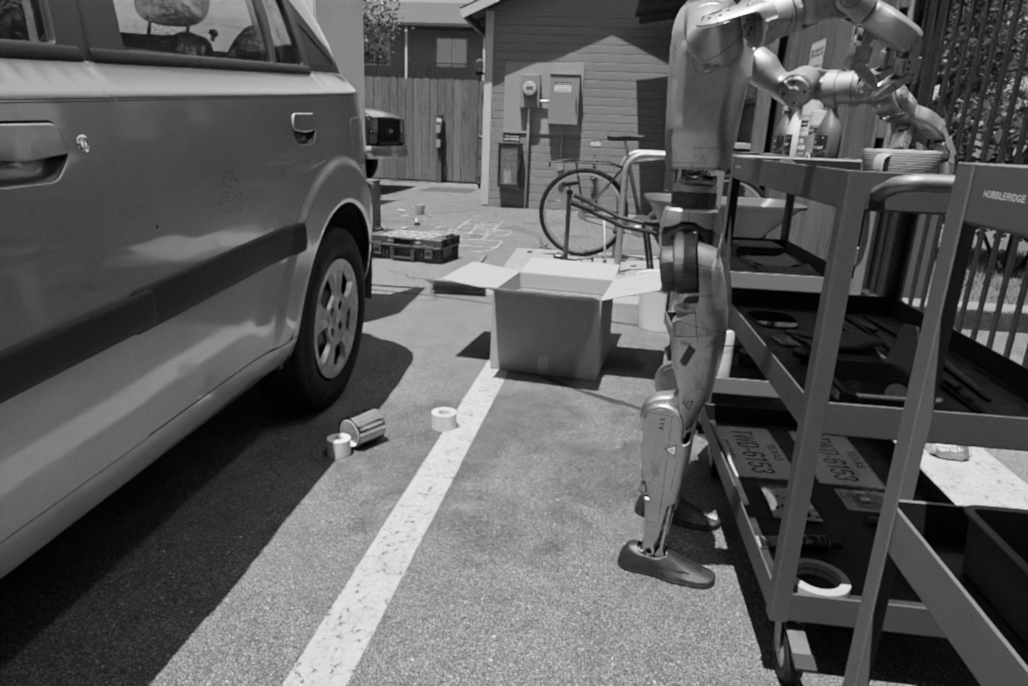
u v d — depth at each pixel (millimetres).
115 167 1107
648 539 1454
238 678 1150
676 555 1462
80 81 1048
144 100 1180
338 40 2993
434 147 12501
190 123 1310
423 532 1592
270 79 1691
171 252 1265
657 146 8442
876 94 1029
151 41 1974
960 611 590
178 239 1282
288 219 1739
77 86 1035
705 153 1278
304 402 2116
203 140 1352
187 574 1409
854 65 1030
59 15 1051
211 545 1509
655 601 1387
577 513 1700
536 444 2071
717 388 2189
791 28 987
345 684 1147
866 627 762
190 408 1429
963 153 4919
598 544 1574
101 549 1479
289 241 1731
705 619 1341
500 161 8541
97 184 1061
